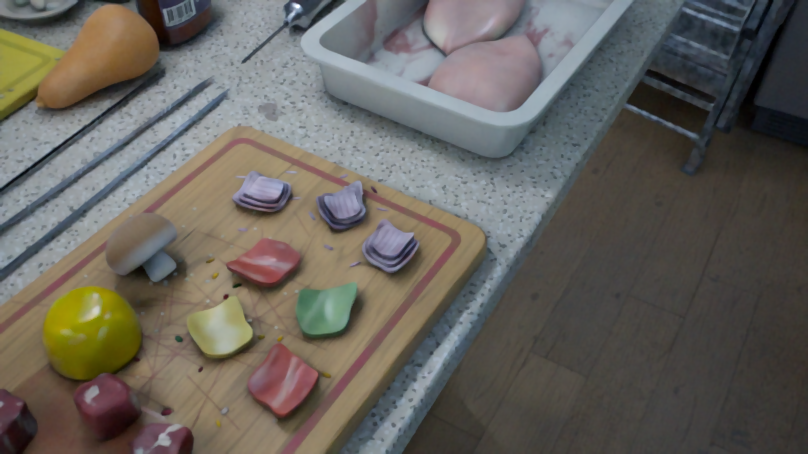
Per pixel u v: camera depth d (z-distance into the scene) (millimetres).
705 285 1772
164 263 529
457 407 1541
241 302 527
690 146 2121
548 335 1668
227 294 531
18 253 583
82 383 481
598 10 832
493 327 1681
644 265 1813
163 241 519
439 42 770
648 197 1976
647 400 1558
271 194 588
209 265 551
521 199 631
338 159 664
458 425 1513
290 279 542
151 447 426
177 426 436
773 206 1958
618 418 1529
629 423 1521
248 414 467
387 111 691
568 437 1498
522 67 708
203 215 586
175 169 652
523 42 760
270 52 778
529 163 663
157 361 493
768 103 2062
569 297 1742
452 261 556
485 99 669
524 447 1482
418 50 774
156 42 723
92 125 692
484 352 1635
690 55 1946
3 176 643
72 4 803
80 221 608
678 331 1681
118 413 444
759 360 1630
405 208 593
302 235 572
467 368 1606
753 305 1733
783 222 1919
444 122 659
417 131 692
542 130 695
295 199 598
